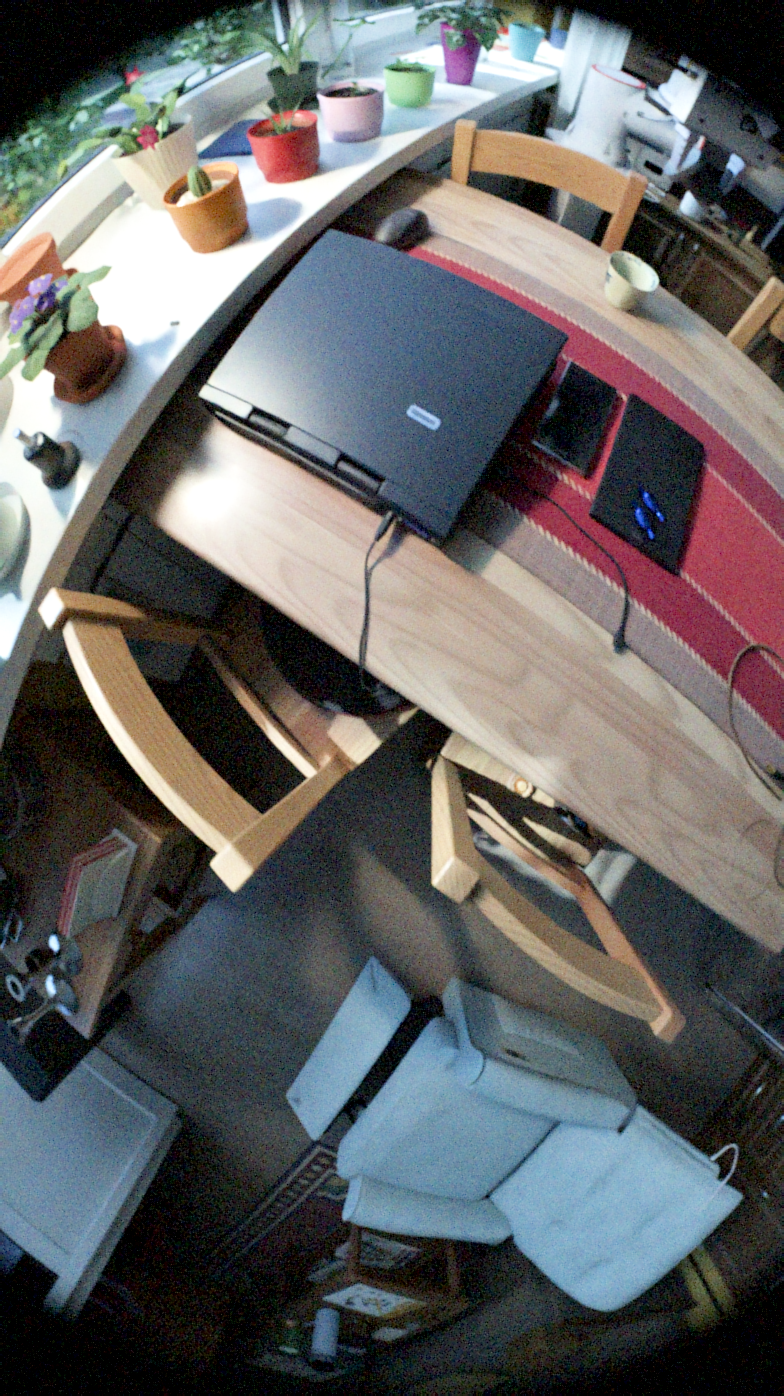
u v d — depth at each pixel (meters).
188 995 1.178
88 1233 0.505
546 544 0.442
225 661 0.658
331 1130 1.162
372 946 1.178
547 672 0.441
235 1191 1.154
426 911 1.179
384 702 0.710
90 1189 0.650
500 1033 0.911
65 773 0.574
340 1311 0.683
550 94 0.582
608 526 0.436
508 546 0.443
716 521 0.442
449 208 0.458
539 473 0.445
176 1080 1.170
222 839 0.352
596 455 0.445
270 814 0.428
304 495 0.448
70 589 0.571
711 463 0.444
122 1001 1.134
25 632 0.379
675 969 1.164
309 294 0.391
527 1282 0.814
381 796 1.187
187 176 0.294
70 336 0.281
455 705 0.441
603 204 0.435
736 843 0.434
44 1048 0.761
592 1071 0.872
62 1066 0.765
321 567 0.446
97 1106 0.946
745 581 0.440
